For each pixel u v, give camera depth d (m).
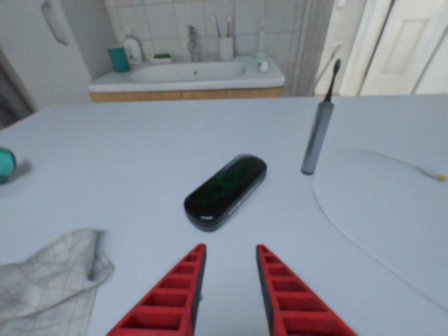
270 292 0.090
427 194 0.301
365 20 2.263
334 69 0.252
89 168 0.401
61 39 0.816
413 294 0.202
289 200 0.307
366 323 0.186
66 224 0.294
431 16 2.116
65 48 0.836
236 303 0.204
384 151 0.392
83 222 0.296
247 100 0.646
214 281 0.221
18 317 0.198
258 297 0.207
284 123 0.507
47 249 0.259
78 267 0.210
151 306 0.084
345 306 0.197
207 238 0.264
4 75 1.236
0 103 1.306
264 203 0.305
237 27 1.010
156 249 0.255
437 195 0.299
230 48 0.986
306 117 0.527
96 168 0.400
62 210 0.317
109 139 0.492
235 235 0.265
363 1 2.230
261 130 0.485
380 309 0.193
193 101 0.666
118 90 0.773
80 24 0.843
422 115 0.500
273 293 0.090
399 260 0.228
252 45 1.053
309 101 0.611
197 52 0.997
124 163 0.408
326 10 0.933
